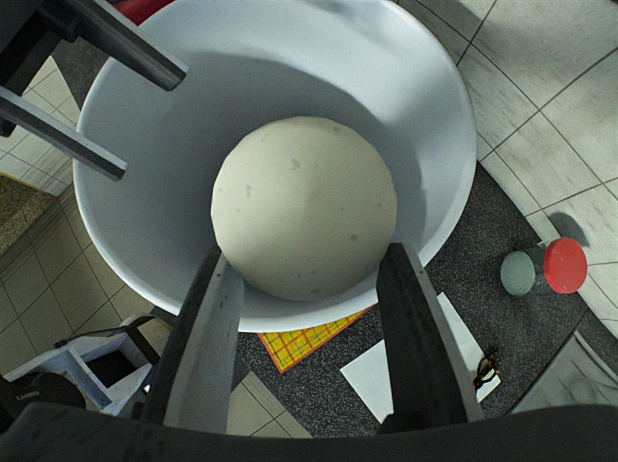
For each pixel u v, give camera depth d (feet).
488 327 1.709
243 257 0.268
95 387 1.538
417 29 0.735
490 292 1.755
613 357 1.637
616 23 0.843
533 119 1.334
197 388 0.188
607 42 0.880
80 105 2.069
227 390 0.258
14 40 0.302
